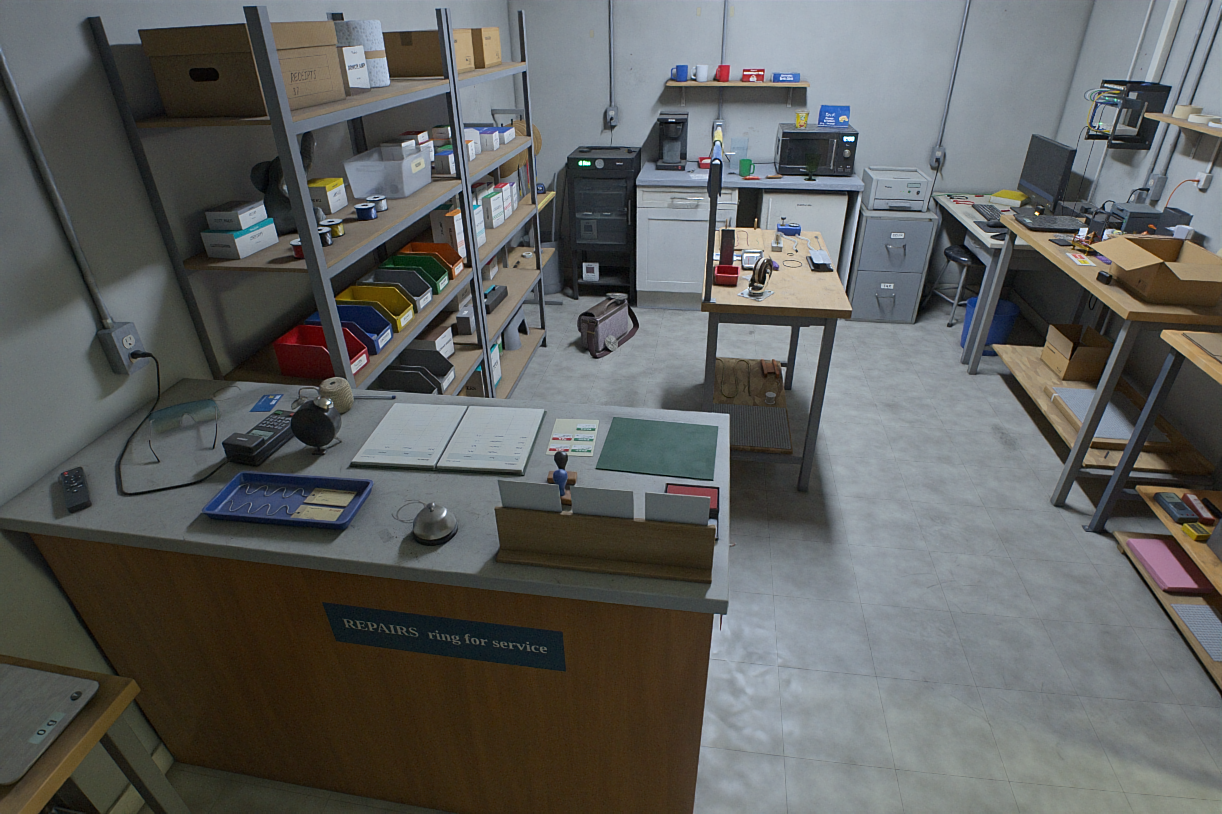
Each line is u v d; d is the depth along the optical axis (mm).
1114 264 2492
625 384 3667
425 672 1378
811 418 2634
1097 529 2556
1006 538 2549
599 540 1126
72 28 1380
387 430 1515
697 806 1699
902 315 4294
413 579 1166
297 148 1531
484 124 3509
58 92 1364
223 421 1583
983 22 3856
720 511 1271
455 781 1602
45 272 1373
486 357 2985
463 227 2683
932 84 4073
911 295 4216
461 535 1222
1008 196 4108
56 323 1407
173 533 1233
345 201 2228
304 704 1525
